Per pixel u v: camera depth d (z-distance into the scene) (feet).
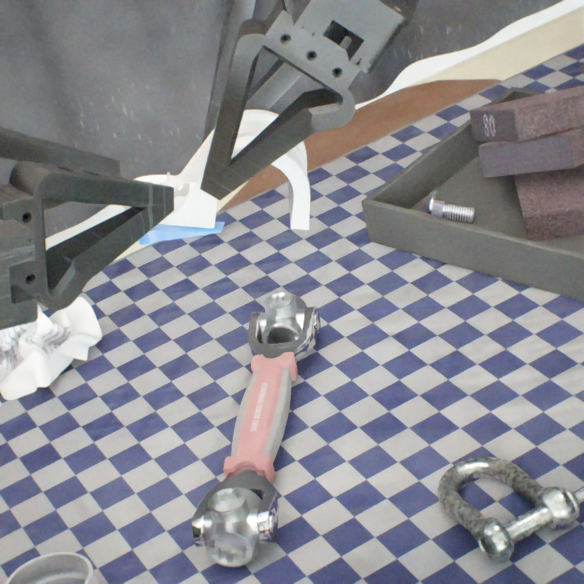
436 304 3.536
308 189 2.035
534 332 3.359
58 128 4.134
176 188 2.097
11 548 3.117
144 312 3.789
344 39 1.851
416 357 3.374
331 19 1.752
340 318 3.573
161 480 3.198
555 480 2.934
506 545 2.728
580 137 3.638
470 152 4.030
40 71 4.044
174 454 3.265
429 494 2.977
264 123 2.106
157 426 3.365
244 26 1.879
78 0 4.037
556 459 2.985
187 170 2.149
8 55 3.975
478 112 3.789
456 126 4.277
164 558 2.987
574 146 3.606
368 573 2.827
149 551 3.014
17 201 1.732
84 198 1.795
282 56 1.859
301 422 3.263
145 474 3.227
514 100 3.862
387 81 4.577
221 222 4.080
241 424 3.151
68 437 3.404
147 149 4.310
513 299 3.485
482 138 3.802
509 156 3.681
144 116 4.263
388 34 1.764
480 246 3.548
